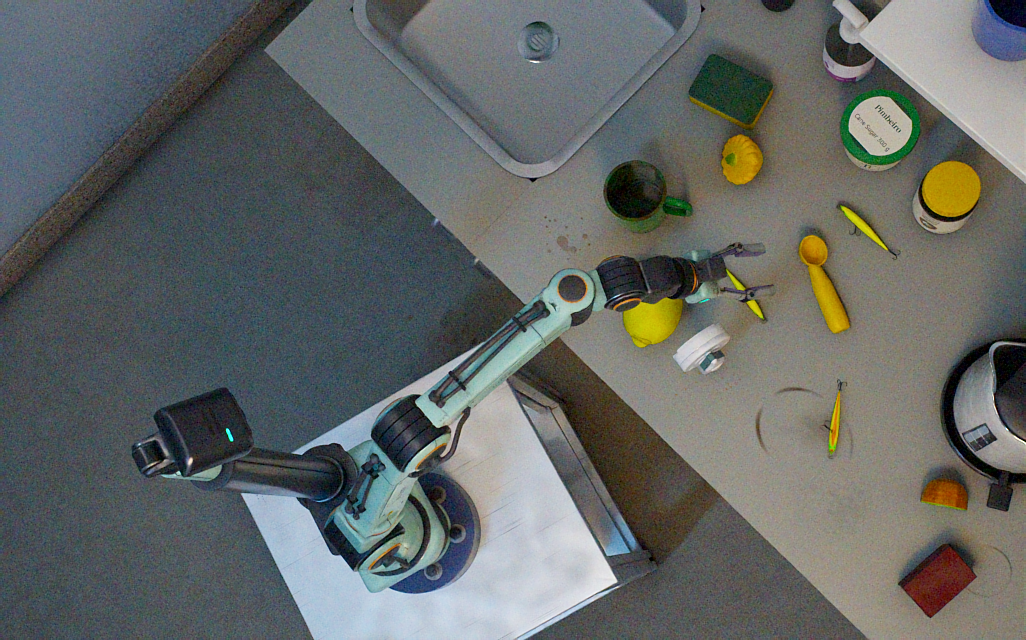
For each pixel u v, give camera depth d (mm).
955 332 1754
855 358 1770
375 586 1778
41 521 2880
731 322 1803
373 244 2849
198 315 2890
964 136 1789
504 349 1425
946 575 1664
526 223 1869
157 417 1284
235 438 1289
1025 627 1689
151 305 2910
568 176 1869
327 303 2847
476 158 1894
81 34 2529
